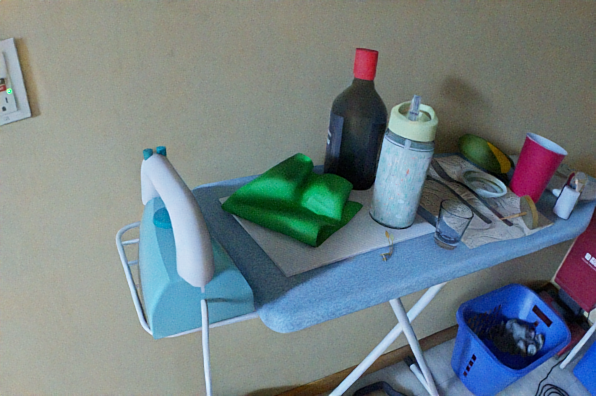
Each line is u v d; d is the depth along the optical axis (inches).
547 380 54.21
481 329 57.85
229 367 41.87
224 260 16.07
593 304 51.23
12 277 24.75
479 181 26.23
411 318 37.00
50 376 32.63
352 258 19.73
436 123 16.93
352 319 44.71
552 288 65.84
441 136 30.14
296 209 22.16
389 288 18.44
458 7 21.45
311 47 21.21
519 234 22.11
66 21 15.50
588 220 24.81
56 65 16.93
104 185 23.16
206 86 21.07
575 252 52.13
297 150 26.60
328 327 43.88
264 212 20.90
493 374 47.12
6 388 31.44
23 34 15.08
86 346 31.95
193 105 21.67
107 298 29.43
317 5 19.16
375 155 22.22
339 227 20.96
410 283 18.83
